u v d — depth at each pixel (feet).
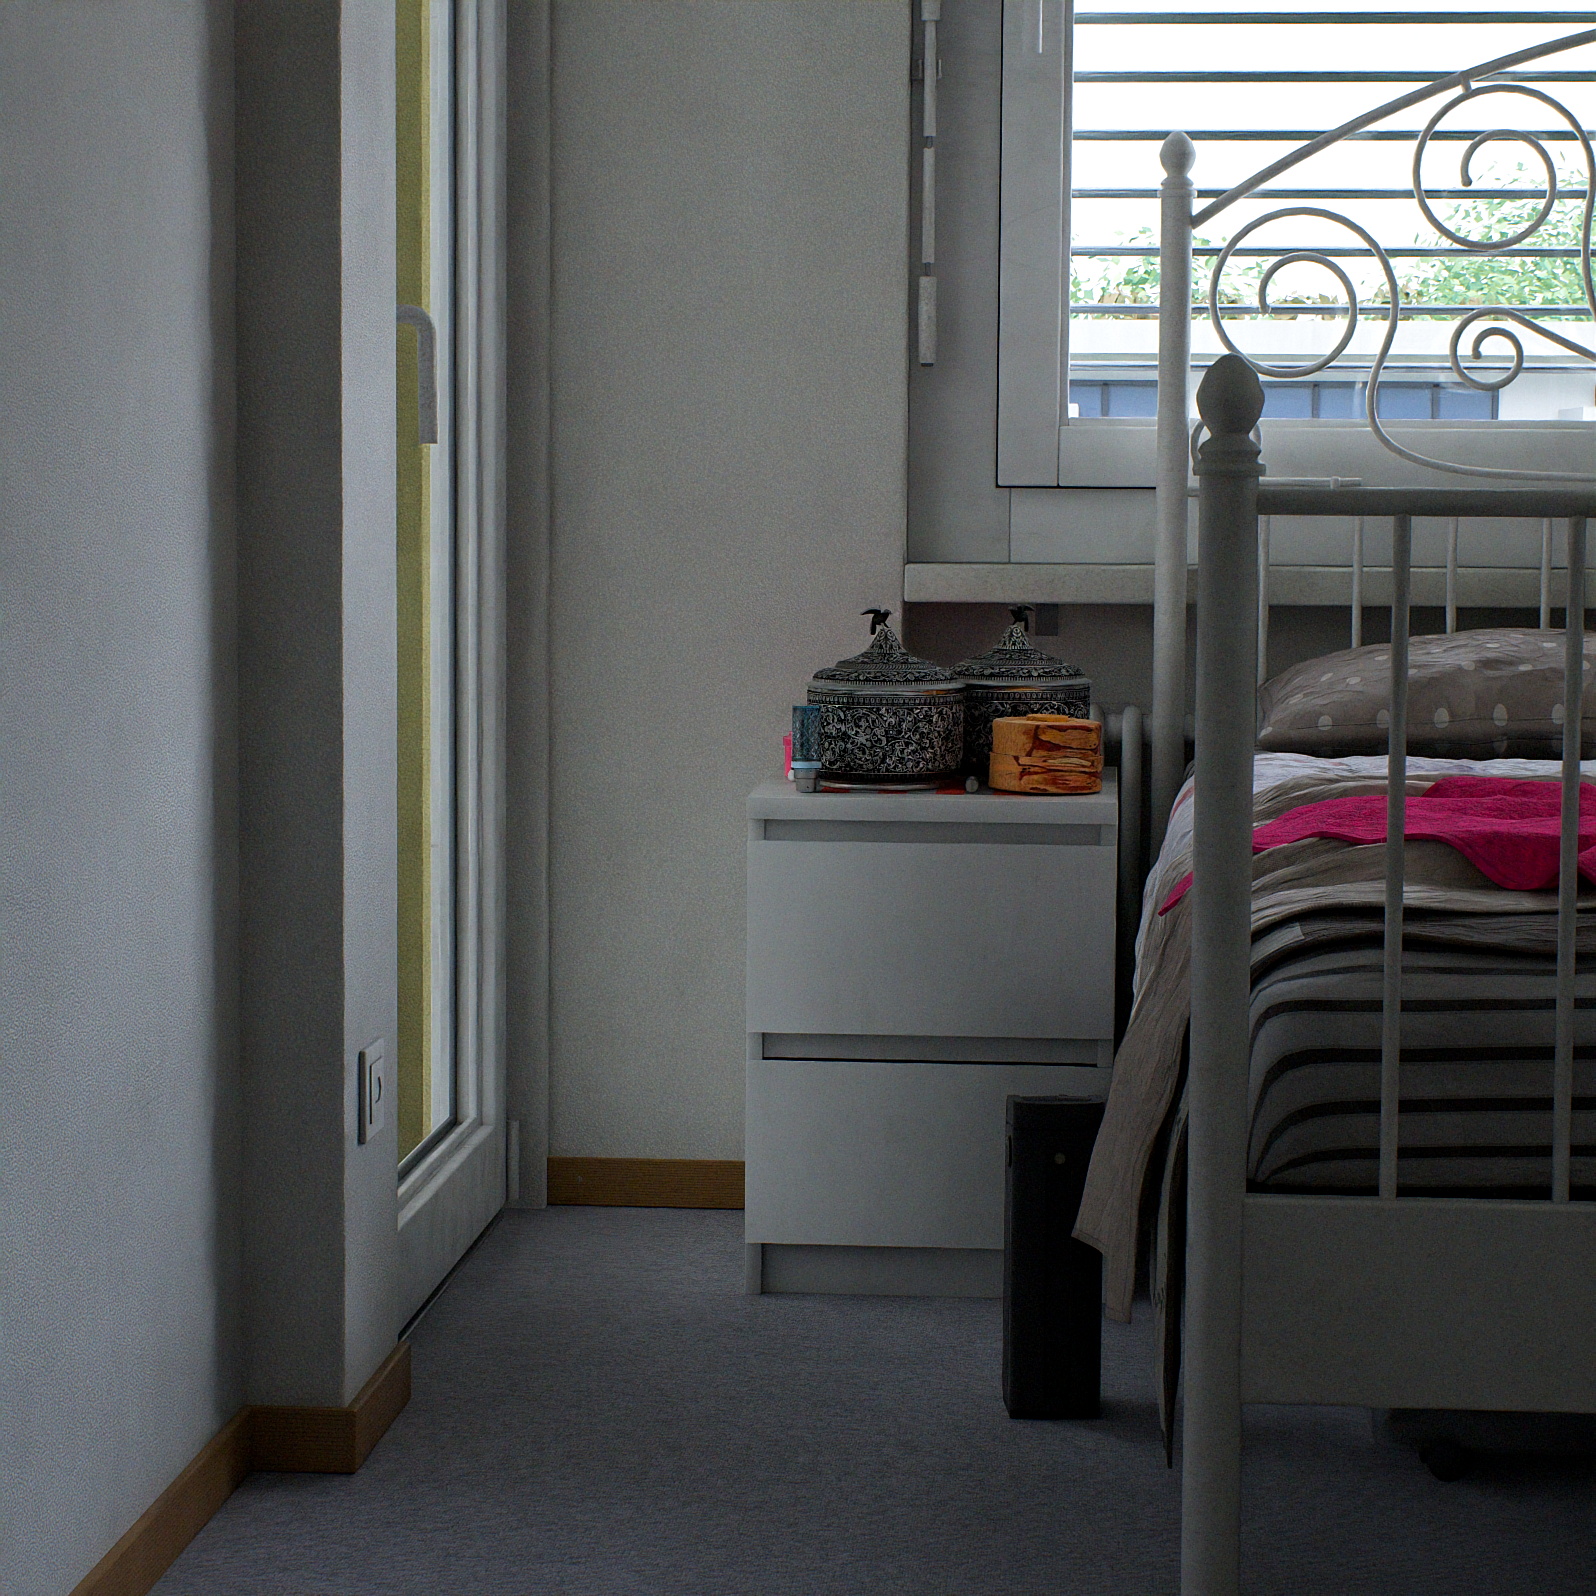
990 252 14.886
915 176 14.884
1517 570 14.559
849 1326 13.064
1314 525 14.874
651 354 14.852
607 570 14.941
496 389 14.418
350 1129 11.136
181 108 10.185
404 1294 12.770
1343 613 15.123
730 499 14.876
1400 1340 7.928
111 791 9.569
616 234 14.822
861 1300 13.472
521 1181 15.088
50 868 9.023
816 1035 13.485
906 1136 13.397
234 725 10.914
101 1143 9.522
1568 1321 7.895
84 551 9.282
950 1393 12.130
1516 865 8.686
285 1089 11.046
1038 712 13.876
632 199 14.804
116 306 9.548
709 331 14.825
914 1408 11.934
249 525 10.907
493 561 14.456
